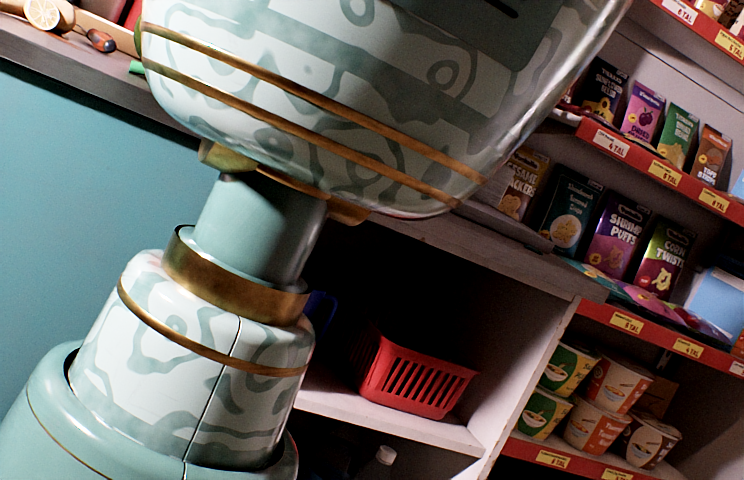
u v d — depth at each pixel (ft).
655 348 7.499
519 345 4.910
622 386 6.190
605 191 6.764
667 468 6.987
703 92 6.833
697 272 7.472
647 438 6.494
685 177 5.855
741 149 7.171
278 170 2.131
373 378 4.644
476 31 1.935
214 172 3.655
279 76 1.937
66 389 2.296
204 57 1.990
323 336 4.772
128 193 3.546
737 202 6.119
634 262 7.102
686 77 6.725
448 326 5.520
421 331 5.442
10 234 3.417
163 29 2.065
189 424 2.237
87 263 3.570
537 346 4.786
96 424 2.201
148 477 2.154
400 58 1.929
